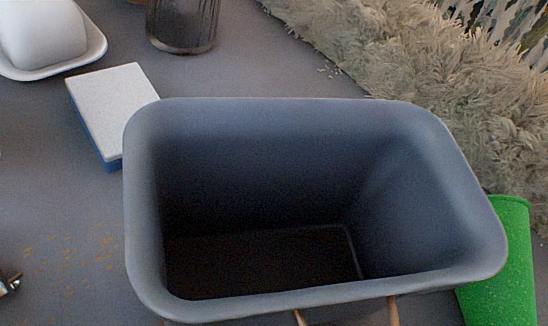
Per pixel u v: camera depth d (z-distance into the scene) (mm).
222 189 316
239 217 352
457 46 496
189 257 347
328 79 527
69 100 421
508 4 1196
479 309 338
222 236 364
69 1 421
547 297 405
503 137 462
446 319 368
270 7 591
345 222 395
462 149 487
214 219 344
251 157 297
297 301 204
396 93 522
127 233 204
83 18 475
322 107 292
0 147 374
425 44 511
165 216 325
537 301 399
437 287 240
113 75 419
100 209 360
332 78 530
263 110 280
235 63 507
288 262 364
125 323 311
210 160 290
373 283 224
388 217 339
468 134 484
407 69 502
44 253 328
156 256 225
